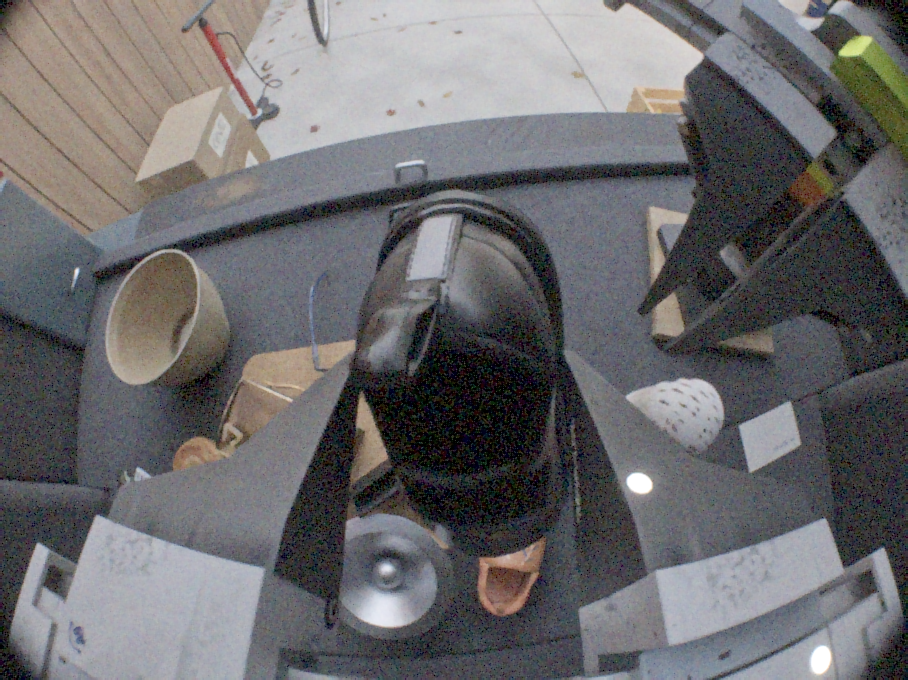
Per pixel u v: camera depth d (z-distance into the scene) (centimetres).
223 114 98.6
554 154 46.5
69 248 42.1
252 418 36.5
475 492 9.9
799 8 137.1
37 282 35.3
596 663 5.1
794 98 5.4
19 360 31.7
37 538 22.9
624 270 42.8
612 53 145.8
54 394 37.8
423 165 45.0
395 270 7.7
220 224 47.0
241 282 46.1
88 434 40.4
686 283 38.3
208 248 48.5
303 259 46.3
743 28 6.3
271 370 41.6
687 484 5.3
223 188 52.4
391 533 30.3
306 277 45.4
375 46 156.4
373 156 51.4
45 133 53.1
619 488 5.5
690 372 38.3
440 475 8.5
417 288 6.5
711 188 7.4
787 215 11.2
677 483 5.3
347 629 31.8
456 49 150.2
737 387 37.1
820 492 31.1
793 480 32.4
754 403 36.2
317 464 6.4
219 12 131.9
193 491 5.2
